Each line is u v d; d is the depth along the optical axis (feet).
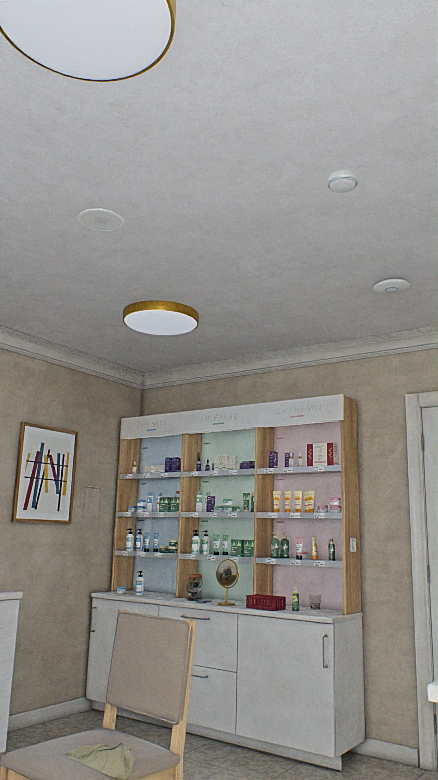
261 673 12.328
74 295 11.791
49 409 14.862
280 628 12.288
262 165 7.489
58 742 7.598
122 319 13.051
